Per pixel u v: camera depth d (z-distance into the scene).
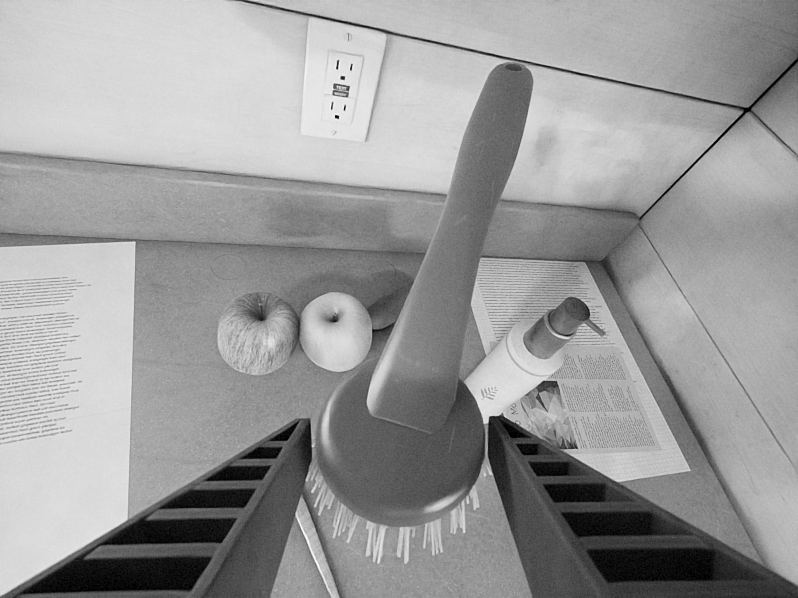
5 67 0.355
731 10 0.418
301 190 0.488
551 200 0.605
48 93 0.377
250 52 0.376
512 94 0.197
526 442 0.101
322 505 0.111
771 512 0.498
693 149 0.568
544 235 0.633
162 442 0.393
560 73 0.443
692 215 0.591
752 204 0.519
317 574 0.367
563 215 0.602
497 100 0.193
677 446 0.546
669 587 0.056
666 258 0.629
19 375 0.394
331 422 0.099
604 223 0.634
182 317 0.468
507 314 0.597
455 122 0.471
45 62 0.357
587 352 0.596
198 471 0.388
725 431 0.548
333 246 0.575
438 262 0.121
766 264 0.503
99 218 0.471
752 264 0.518
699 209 0.582
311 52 0.378
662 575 0.064
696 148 0.568
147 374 0.424
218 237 0.525
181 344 0.450
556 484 0.082
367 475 0.092
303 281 0.538
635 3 0.396
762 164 0.509
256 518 0.073
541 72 0.439
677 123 0.526
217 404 0.425
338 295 0.425
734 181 0.539
